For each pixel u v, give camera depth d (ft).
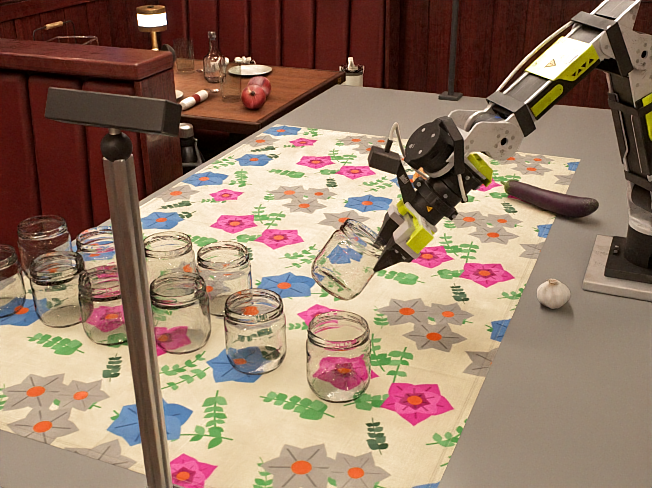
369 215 5.367
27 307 4.291
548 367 3.723
